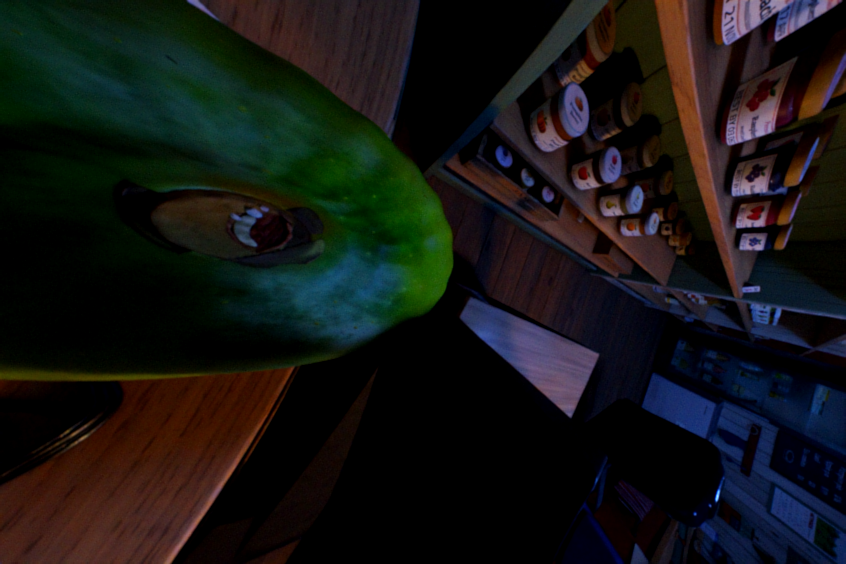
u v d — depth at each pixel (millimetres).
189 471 203
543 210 808
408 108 802
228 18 173
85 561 194
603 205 653
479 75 490
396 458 51
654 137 596
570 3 235
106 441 182
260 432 424
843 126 523
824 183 655
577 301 1691
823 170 620
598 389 2256
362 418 57
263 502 709
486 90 417
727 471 2931
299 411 704
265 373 208
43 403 169
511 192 757
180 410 192
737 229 604
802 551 2519
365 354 753
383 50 212
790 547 2560
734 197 500
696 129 304
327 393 719
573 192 601
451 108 686
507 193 771
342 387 738
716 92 300
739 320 1925
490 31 495
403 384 59
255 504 701
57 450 174
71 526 187
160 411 188
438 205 54
